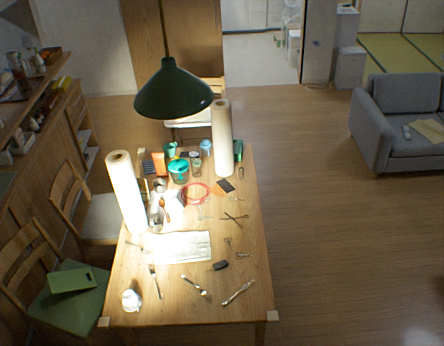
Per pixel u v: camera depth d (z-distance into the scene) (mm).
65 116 3060
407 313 2292
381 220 2923
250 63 5325
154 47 4361
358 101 3383
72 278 2061
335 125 3994
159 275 1816
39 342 2261
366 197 3132
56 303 2000
